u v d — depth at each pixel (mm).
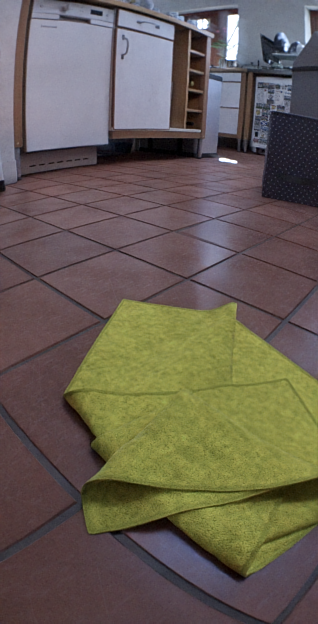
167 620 118
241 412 262
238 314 404
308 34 2477
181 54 1579
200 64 1704
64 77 1147
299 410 264
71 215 751
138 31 1262
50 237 617
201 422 230
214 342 332
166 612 124
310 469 188
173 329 367
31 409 258
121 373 302
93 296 426
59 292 436
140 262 526
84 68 1189
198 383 288
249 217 806
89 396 250
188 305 417
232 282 479
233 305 384
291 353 339
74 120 1289
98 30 1123
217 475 197
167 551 163
